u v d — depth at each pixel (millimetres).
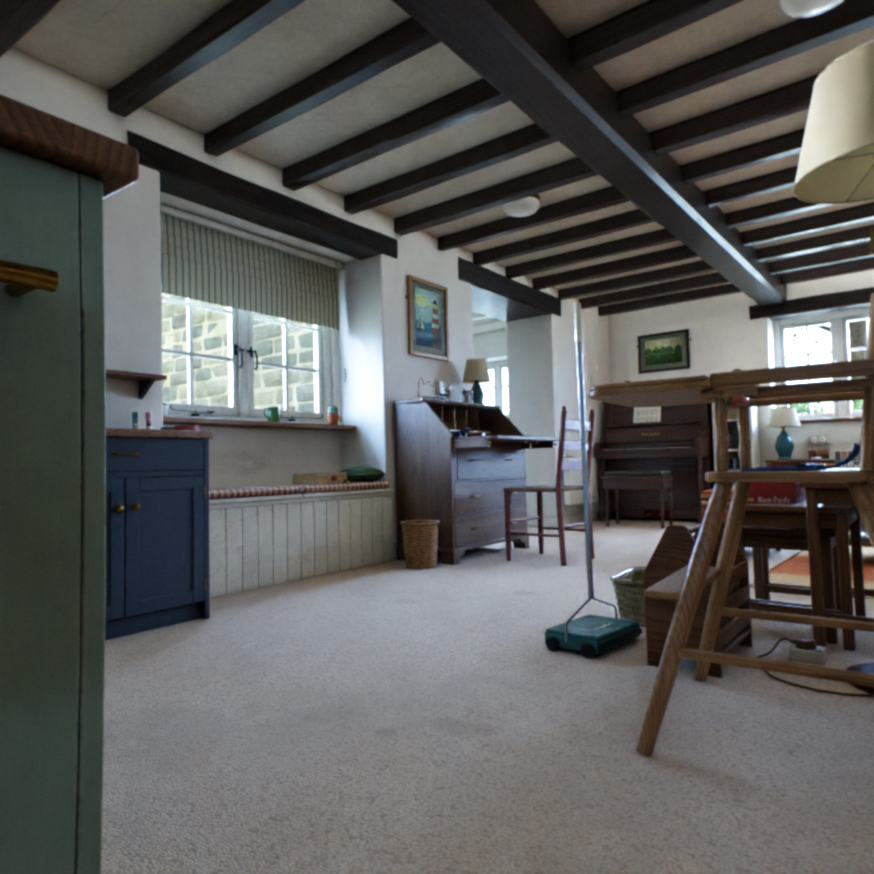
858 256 5191
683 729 1470
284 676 1897
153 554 2499
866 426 1245
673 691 1709
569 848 1031
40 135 516
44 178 536
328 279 4337
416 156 3497
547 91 2551
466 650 2112
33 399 521
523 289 5687
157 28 2480
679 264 5539
